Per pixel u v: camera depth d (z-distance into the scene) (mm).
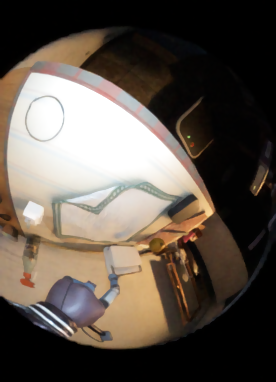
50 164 122
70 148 115
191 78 434
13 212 180
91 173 145
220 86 370
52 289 64
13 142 81
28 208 143
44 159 114
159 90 575
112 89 78
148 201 211
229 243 620
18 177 118
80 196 163
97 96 80
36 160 111
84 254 442
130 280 445
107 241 322
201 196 253
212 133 641
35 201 159
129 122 107
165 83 522
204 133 643
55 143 105
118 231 280
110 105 90
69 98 74
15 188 129
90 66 369
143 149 134
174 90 564
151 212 244
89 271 382
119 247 366
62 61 157
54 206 173
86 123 99
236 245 520
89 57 264
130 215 235
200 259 1102
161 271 607
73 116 90
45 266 273
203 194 252
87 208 191
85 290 77
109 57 327
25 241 285
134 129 113
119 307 272
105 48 233
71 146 113
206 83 424
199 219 401
